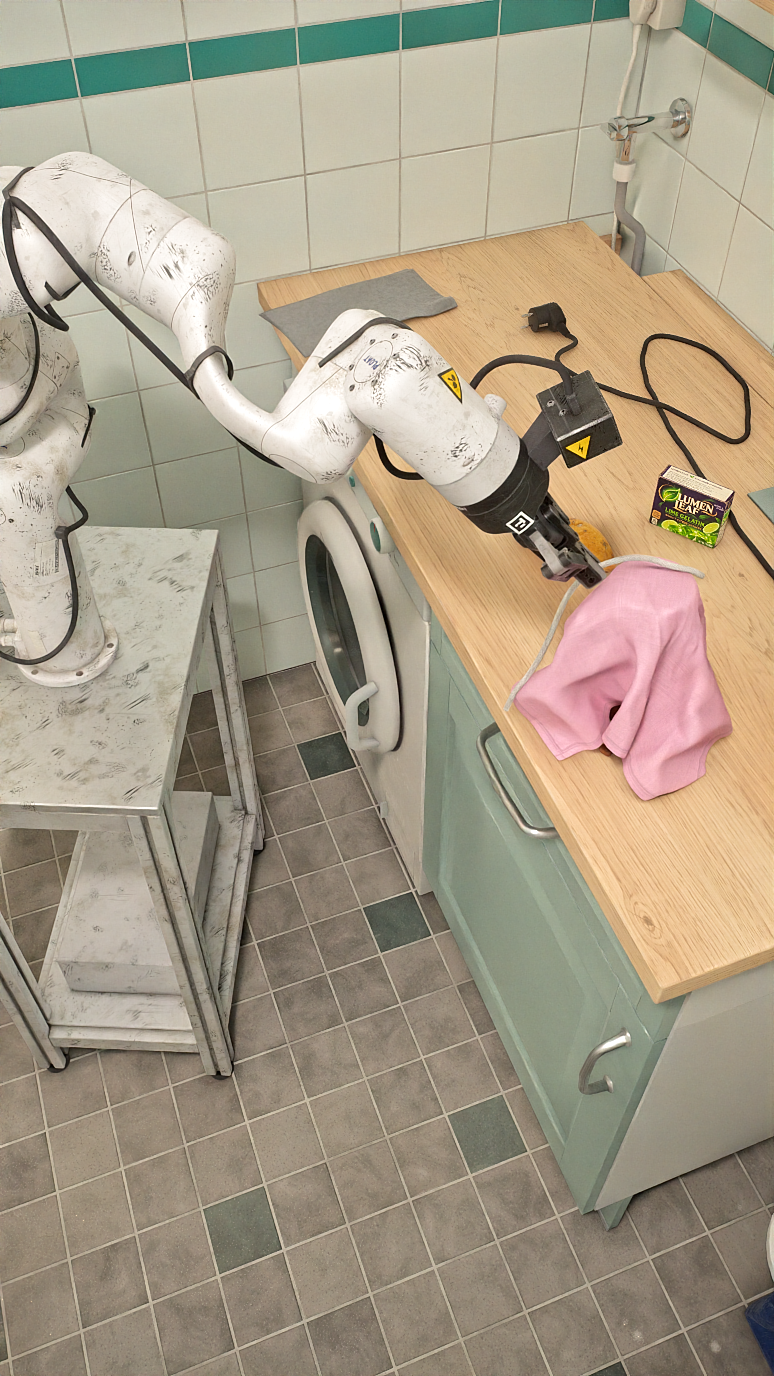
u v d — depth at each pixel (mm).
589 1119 1402
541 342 1639
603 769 1131
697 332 1656
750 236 1599
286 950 1990
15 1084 1833
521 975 1522
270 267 1746
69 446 1226
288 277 1760
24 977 1639
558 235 1846
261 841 2085
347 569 1715
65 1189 1727
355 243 1768
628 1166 1450
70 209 852
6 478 1157
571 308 1699
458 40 1601
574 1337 1594
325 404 862
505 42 1626
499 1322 1608
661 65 1688
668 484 1322
